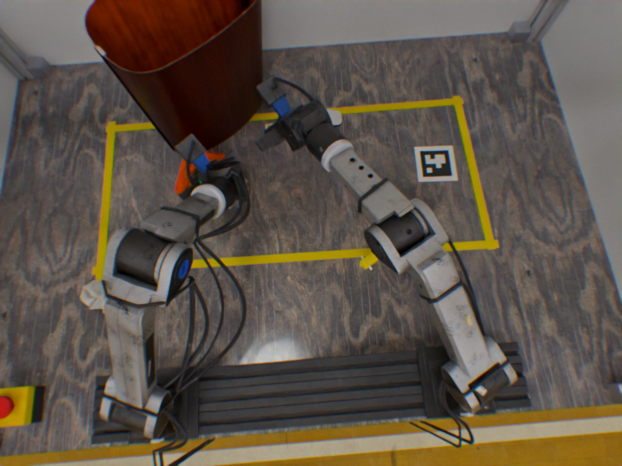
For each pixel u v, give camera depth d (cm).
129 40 81.7
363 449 151.7
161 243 53.0
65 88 106.4
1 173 98.4
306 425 77.8
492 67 106.7
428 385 79.1
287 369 81.6
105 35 76.6
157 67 90.6
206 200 64.8
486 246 92.2
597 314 87.3
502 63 107.1
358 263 91.4
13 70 103.9
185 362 64.7
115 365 58.2
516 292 89.0
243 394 79.7
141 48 84.9
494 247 92.0
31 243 93.7
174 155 100.1
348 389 80.3
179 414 77.7
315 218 94.7
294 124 67.8
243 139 101.2
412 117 102.5
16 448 80.9
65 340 87.1
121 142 101.4
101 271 91.5
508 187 96.5
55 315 88.7
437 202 95.5
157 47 87.6
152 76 68.7
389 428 153.8
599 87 89.5
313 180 97.6
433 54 108.2
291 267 91.3
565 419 154.0
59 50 104.1
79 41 101.9
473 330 62.1
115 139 101.7
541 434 152.4
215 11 89.4
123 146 101.0
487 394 64.8
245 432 81.3
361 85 105.6
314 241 93.0
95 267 91.8
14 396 78.7
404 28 106.2
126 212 95.7
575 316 87.3
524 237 92.7
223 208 67.4
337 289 89.7
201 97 80.6
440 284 58.0
